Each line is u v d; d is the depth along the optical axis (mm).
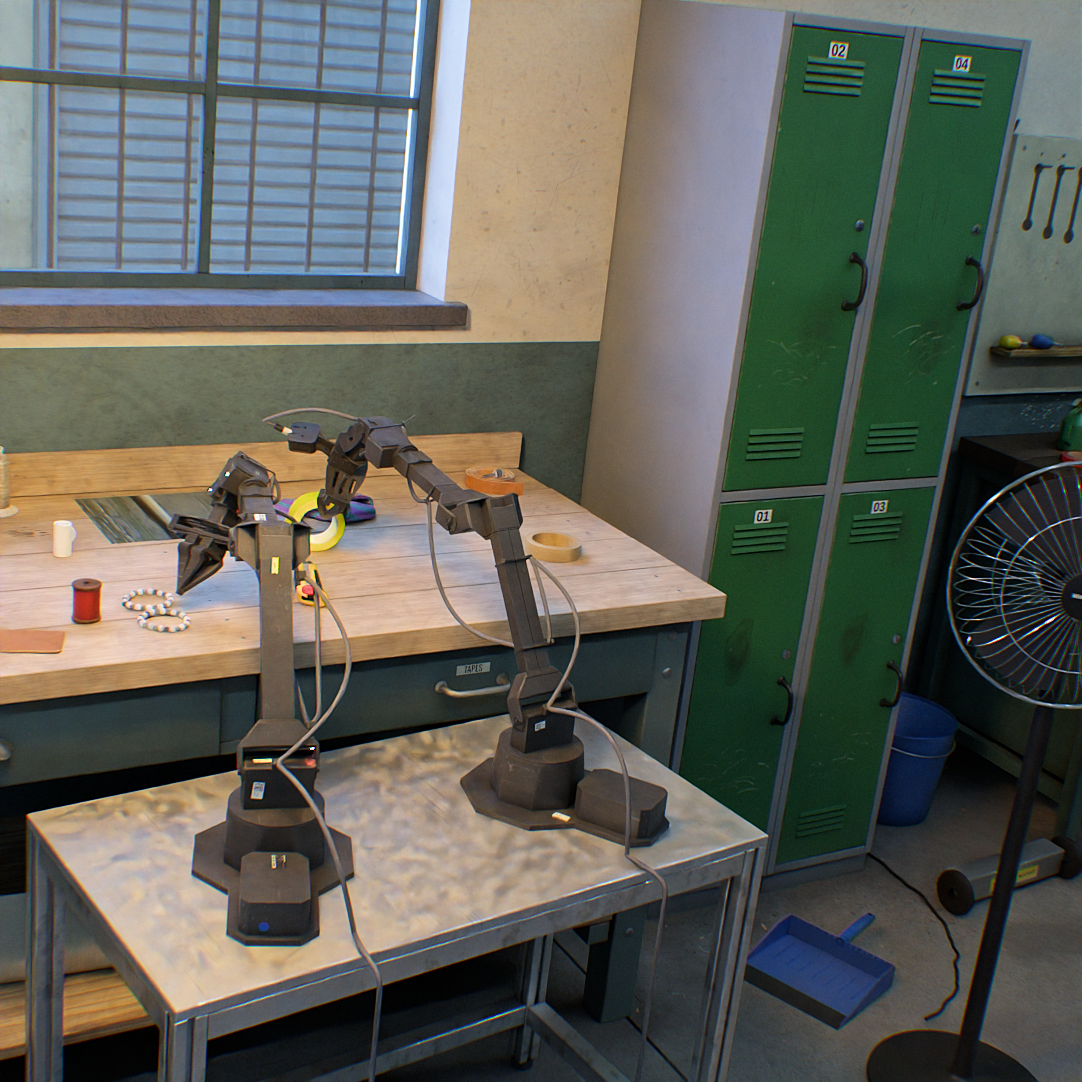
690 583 2728
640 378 3175
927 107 2942
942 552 4039
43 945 2127
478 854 2119
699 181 2960
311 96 2945
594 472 3348
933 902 3497
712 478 2992
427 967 1943
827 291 2969
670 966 3151
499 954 3126
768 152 2795
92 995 2476
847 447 3127
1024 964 3299
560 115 3078
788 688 3227
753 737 3266
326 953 1867
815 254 2925
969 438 3878
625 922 2890
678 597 2655
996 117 3035
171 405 2878
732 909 2277
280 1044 2791
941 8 3457
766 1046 2938
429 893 2014
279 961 1841
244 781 1989
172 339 2838
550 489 3161
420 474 2401
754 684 3217
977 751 3947
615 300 3232
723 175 2896
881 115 2894
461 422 3197
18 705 2153
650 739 2769
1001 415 3980
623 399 3233
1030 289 3851
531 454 3308
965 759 4218
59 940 2139
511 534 2277
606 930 2878
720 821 2279
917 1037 2982
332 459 2574
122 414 2838
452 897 2011
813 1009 3060
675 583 2719
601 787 2222
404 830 2158
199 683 2280
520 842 2161
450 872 2068
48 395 2760
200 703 2292
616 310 3231
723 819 2286
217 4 2804
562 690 2267
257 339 2919
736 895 2267
